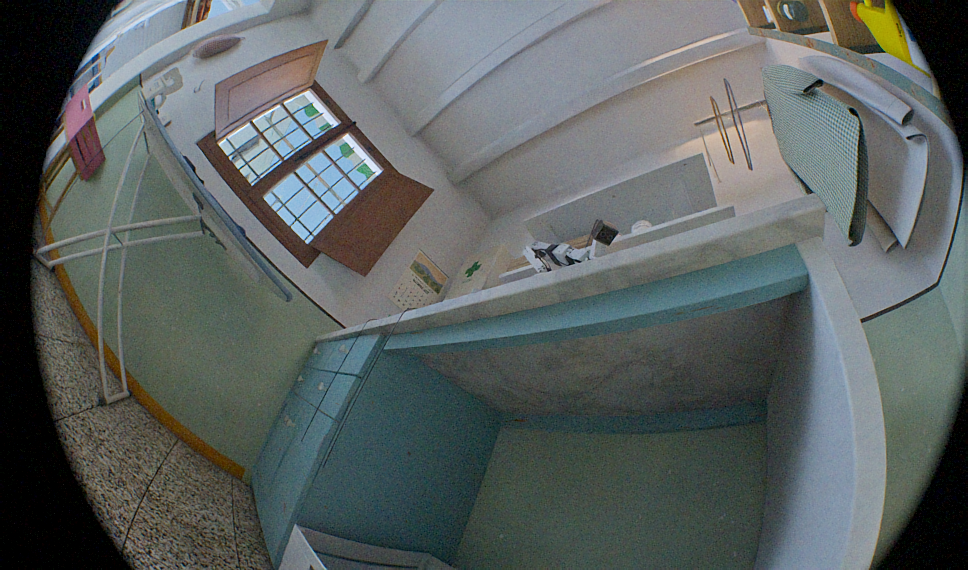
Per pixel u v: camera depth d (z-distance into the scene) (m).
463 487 0.812
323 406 0.687
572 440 0.817
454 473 0.806
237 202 1.023
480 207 2.518
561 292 0.423
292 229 1.263
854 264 0.448
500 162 2.139
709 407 0.583
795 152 0.628
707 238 0.283
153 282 0.612
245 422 0.848
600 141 1.782
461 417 0.898
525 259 1.225
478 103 1.817
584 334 0.395
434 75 1.716
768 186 0.890
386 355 0.759
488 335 0.494
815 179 0.540
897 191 0.209
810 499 0.123
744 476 0.421
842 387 0.118
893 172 0.206
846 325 0.136
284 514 0.418
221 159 0.945
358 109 1.709
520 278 1.180
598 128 1.718
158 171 0.628
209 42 0.660
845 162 0.327
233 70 0.935
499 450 0.947
